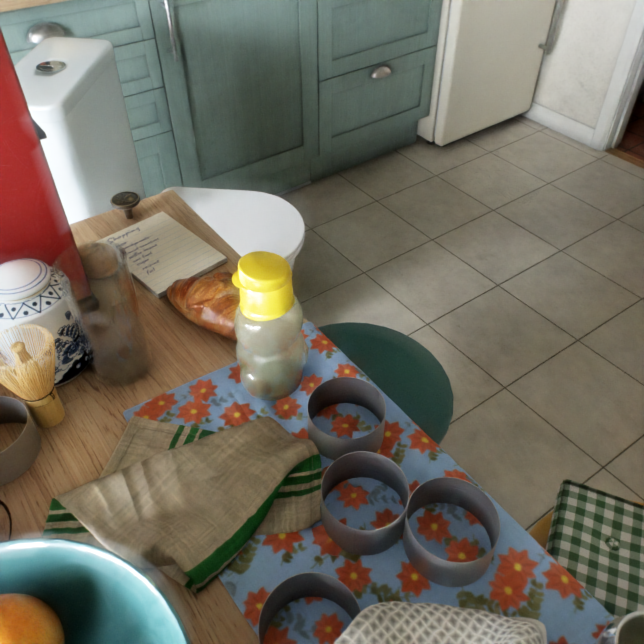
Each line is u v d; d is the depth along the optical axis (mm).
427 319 2087
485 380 1894
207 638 496
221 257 831
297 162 2514
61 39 1577
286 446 605
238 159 2346
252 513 548
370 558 540
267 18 2113
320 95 2403
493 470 1668
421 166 2806
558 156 2862
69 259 706
